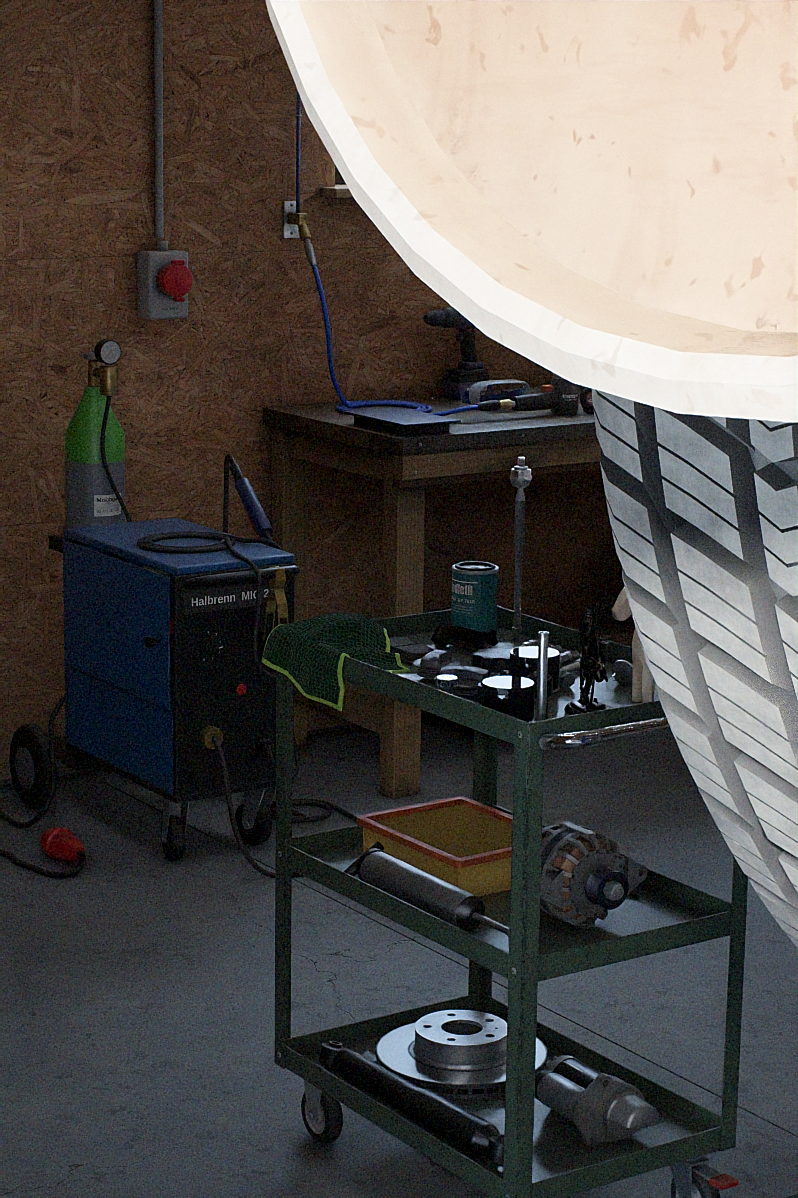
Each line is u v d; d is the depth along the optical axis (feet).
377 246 20.790
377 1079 12.753
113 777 20.046
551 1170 12.018
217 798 19.516
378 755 20.803
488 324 1.015
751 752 2.281
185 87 19.495
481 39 1.071
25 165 18.845
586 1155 12.190
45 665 19.730
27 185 18.884
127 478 19.840
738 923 12.064
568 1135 12.416
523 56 1.050
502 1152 11.931
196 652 17.426
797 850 2.323
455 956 16.128
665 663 2.333
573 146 1.027
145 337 19.699
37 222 18.987
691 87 0.970
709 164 0.962
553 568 22.512
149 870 17.752
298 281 20.412
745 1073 14.315
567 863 11.958
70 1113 13.631
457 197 1.064
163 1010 15.133
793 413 0.875
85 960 15.955
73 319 19.310
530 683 11.492
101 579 18.094
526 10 1.047
